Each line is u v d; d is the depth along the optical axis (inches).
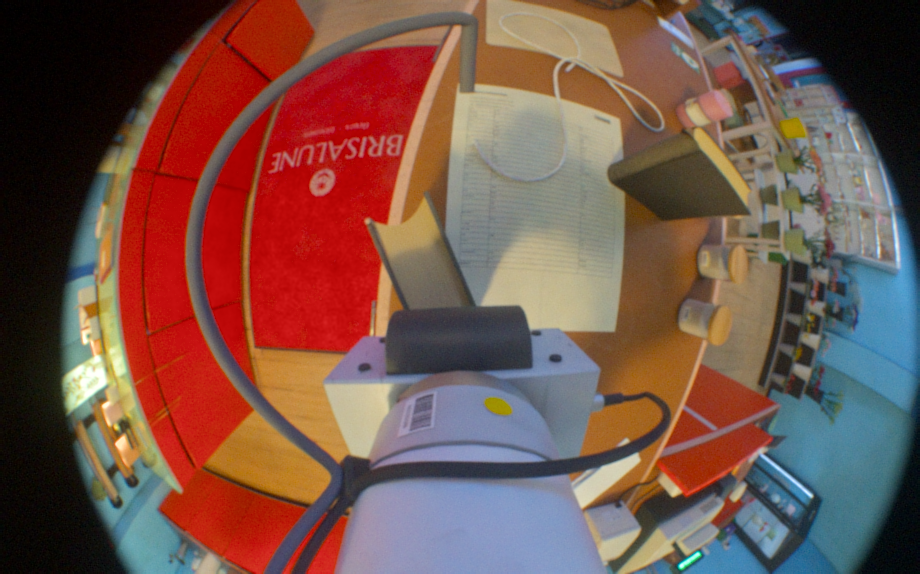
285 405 48.78
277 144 30.12
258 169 30.99
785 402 76.96
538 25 8.08
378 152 37.08
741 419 29.17
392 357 4.04
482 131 11.43
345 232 41.03
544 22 7.91
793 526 29.48
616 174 12.41
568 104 11.30
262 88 17.12
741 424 27.51
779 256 44.11
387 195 40.45
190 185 14.17
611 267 15.23
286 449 52.20
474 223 13.17
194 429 21.94
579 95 11.10
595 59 9.70
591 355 16.92
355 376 4.00
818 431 47.92
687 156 7.15
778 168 25.68
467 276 14.01
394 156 38.05
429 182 12.05
